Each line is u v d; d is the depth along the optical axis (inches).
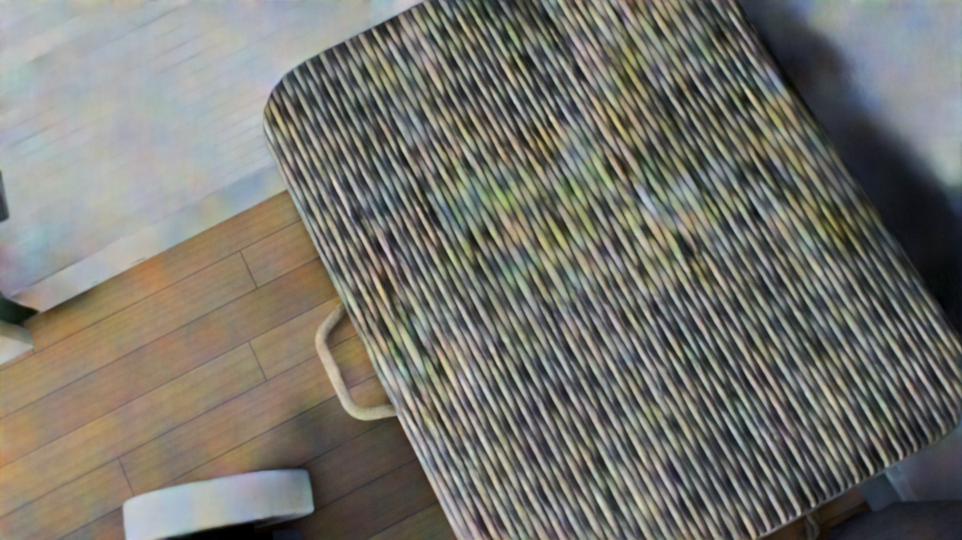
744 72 26.90
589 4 27.68
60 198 41.46
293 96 27.70
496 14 27.80
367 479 47.44
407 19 28.09
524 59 27.39
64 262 46.92
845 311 25.04
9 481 48.58
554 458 24.60
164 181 44.39
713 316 25.23
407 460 47.54
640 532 24.02
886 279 25.23
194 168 44.63
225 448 48.28
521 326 25.50
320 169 27.02
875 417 24.36
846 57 28.32
